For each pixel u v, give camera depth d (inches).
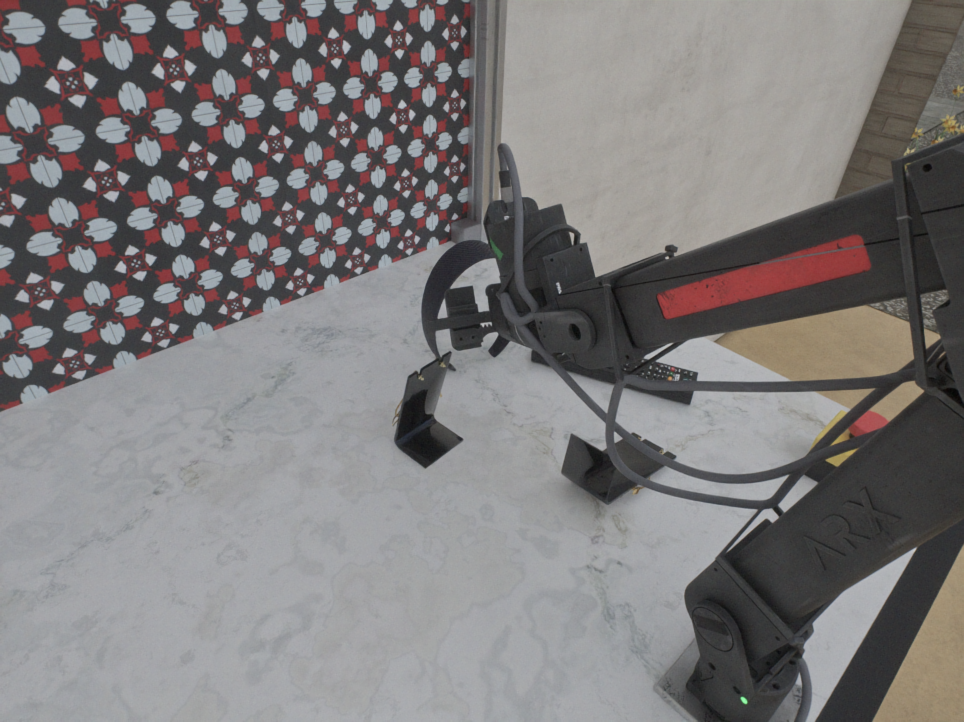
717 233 77.57
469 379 31.14
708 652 16.60
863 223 10.22
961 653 57.09
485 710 18.54
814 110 80.50
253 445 27.02
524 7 40.09
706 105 61.36
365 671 19.36
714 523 24.39
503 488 25.49
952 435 10.25
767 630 15.04
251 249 33.14
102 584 21.47
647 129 56.24
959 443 10.21
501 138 44.15
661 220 66.02
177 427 27.76
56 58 23.75
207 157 29.35
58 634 20.01
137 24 25.04
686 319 13.96
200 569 22.06
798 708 18.52
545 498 25.14
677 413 29.56
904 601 22.03
